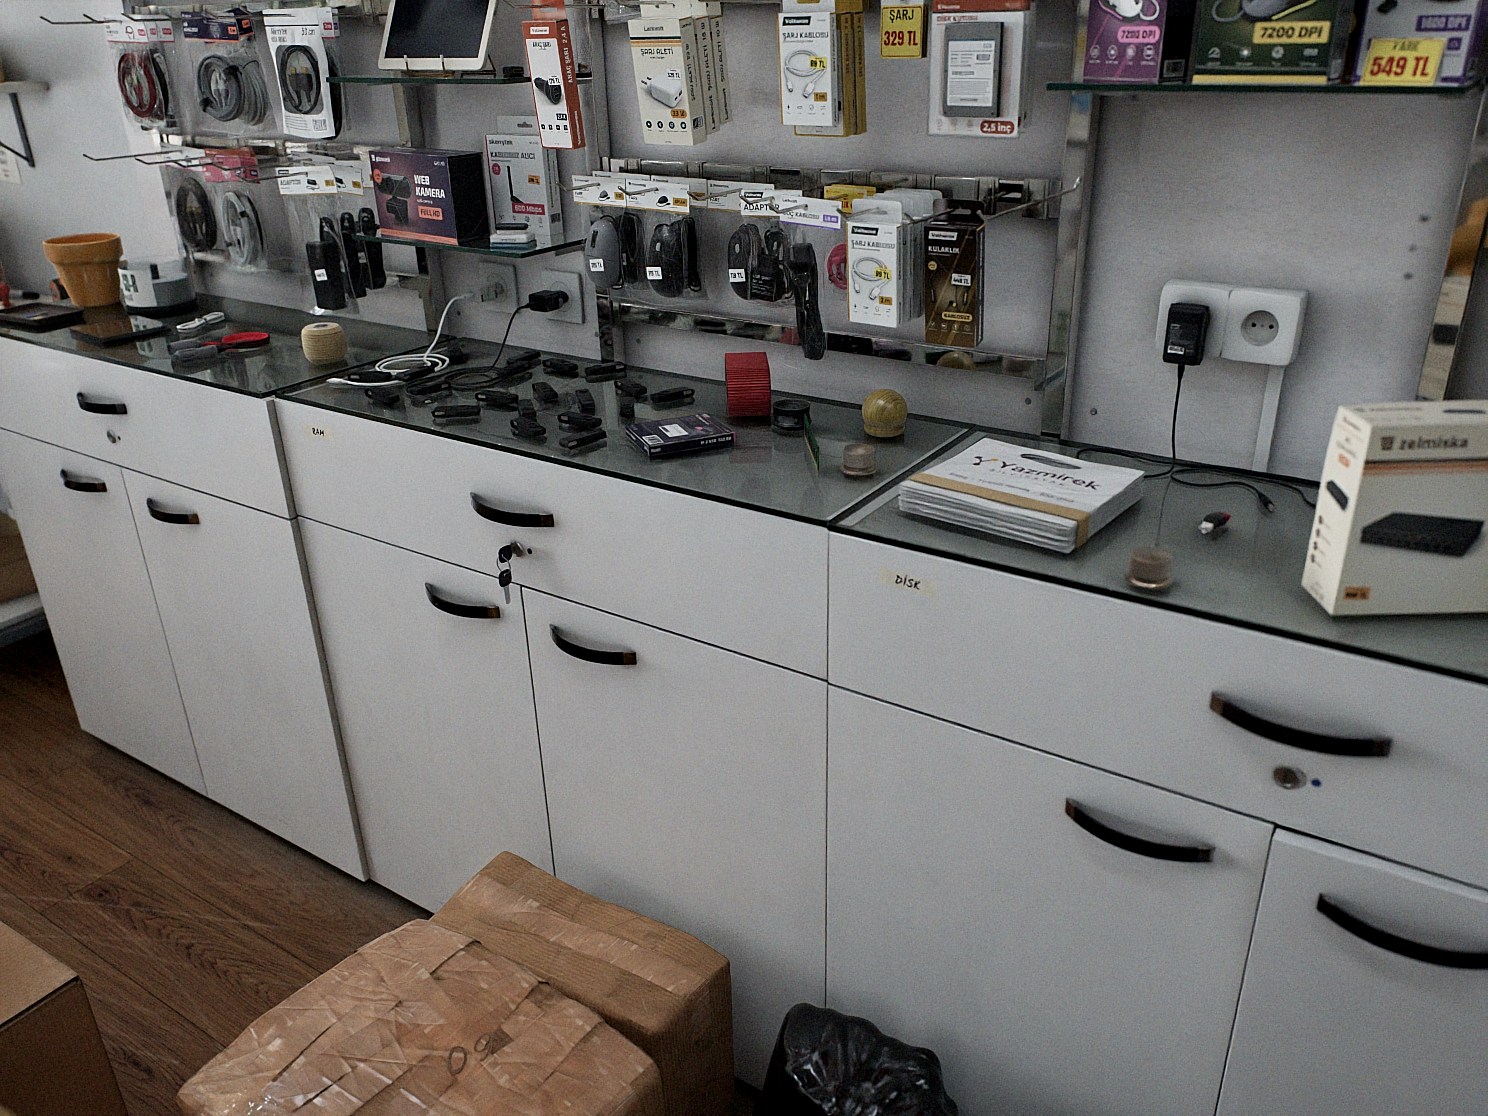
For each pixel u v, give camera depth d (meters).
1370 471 1.011
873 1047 1.448
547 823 1.825
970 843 1.353
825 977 1.589
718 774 1.559
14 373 2.260
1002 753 1.280
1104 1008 1.330
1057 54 1.395
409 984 1.488
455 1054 1.394
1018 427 1.600
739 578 1.409
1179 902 1.222
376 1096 1.354
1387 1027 1.124
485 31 1.735
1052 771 1.252
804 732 1.442
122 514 2.222
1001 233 1.514
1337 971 1.130
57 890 2.275
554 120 1.644
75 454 2.241
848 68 1.421
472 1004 1.455
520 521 1.562
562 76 1.602
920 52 1.393
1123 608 1.136
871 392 1.710
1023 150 1.459
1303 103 1.271
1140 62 1.237
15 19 2.634
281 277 2.399
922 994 1.488
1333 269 1.314
